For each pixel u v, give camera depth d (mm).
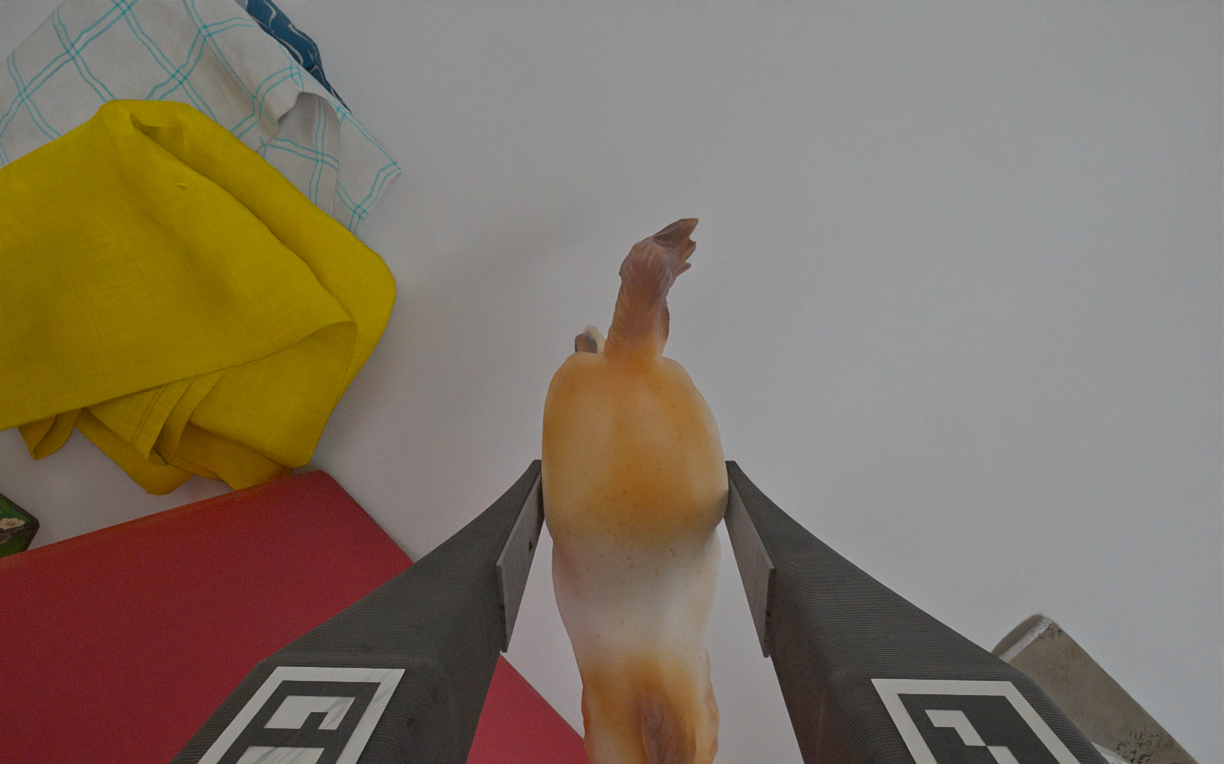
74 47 281
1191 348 281
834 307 296
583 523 123
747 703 300
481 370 312
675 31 303
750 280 300
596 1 307
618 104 306
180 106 275
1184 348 282
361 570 271
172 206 266
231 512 239
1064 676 277
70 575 171
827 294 296
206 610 194
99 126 254
